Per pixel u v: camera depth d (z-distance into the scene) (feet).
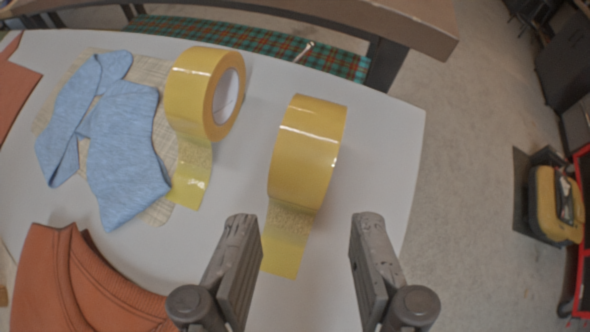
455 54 4.767
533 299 2.638
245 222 0.308
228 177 0.723
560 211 2.545
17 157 0.709
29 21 1.395
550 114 4.391
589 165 2.706
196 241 0.647
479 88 4.396
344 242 0.661
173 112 0.574
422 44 0.640
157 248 0.630
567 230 2.462
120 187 0.669
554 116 4.386
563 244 2.788
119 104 0.749
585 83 2.958
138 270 0.598
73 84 0.832
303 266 0.634
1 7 1.081
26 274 0.426
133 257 0.612
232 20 4.821
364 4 0.604
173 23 2.827
